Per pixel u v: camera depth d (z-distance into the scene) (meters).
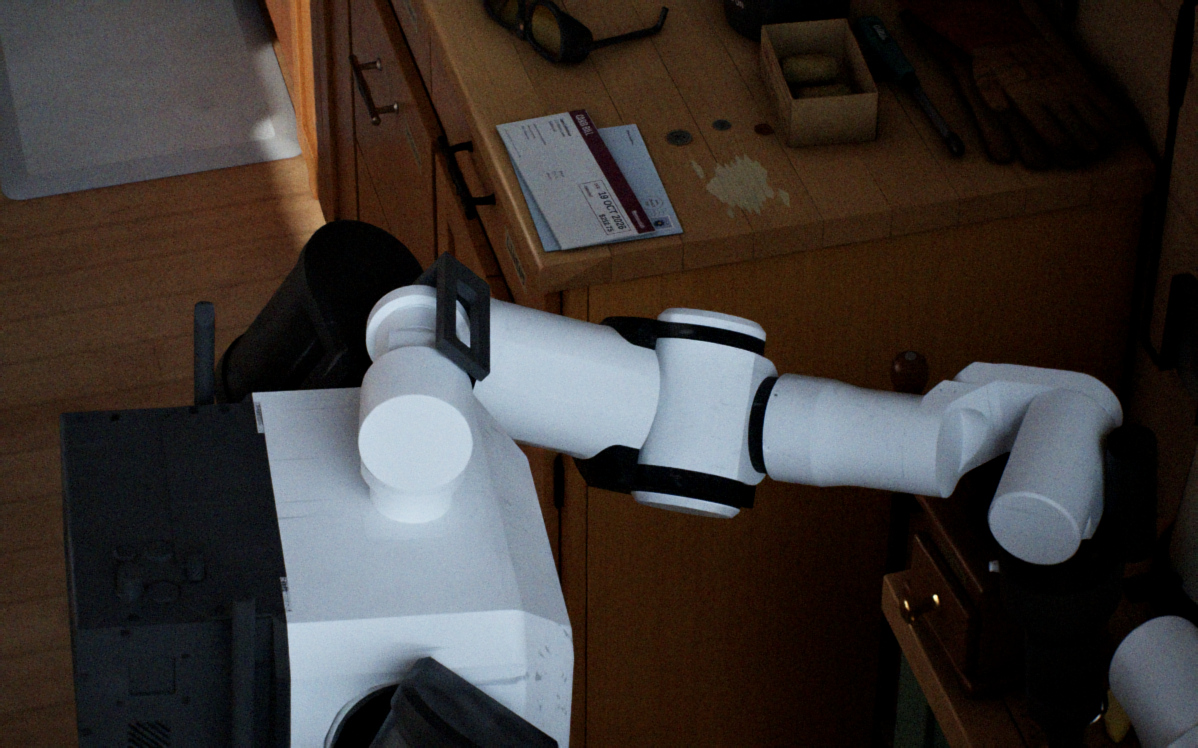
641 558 3.032
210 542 1.778
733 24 3.111
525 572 1.796
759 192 2.879
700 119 2.980
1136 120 2.968
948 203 2.869
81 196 4.471
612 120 2.980
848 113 2.926
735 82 3.033
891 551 3.030
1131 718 1.808
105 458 1.837
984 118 2.951
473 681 1.743
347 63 3.825
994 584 2.239
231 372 2.042
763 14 3.069
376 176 3.726
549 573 1.828
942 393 2.067
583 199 2.865
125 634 1.720
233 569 1.761
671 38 3.100
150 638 1.725
